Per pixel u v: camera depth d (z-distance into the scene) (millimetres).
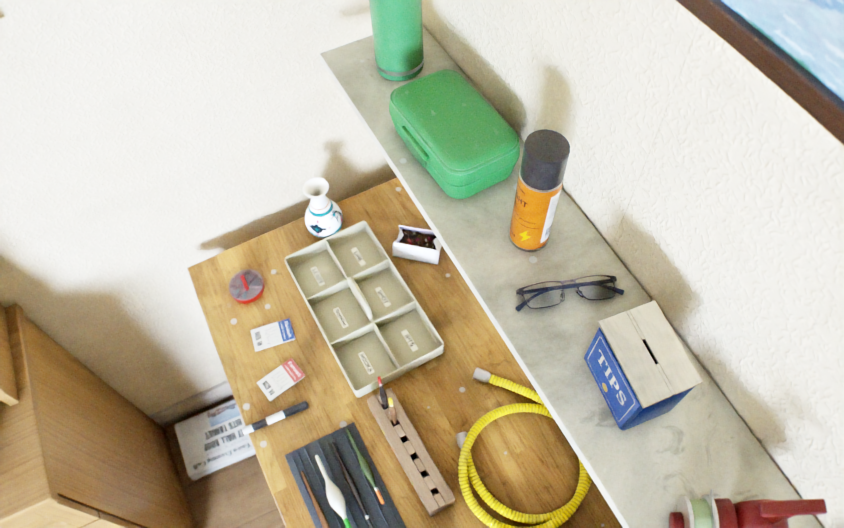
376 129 904
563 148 648
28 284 1221
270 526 1794
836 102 385
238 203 1352
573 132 754
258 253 1352
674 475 626
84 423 1328
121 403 1651
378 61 942
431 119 815
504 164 802
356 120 1326
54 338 1391
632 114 630
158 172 1173
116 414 1569
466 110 822
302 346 1230
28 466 1030
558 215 811
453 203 827
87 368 1507
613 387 639
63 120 980
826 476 558
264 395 1178
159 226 1287
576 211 813
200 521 1804
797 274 501
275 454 1116
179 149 1155
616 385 629
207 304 1289
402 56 914
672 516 573
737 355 626
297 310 1274
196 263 1439
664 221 657
